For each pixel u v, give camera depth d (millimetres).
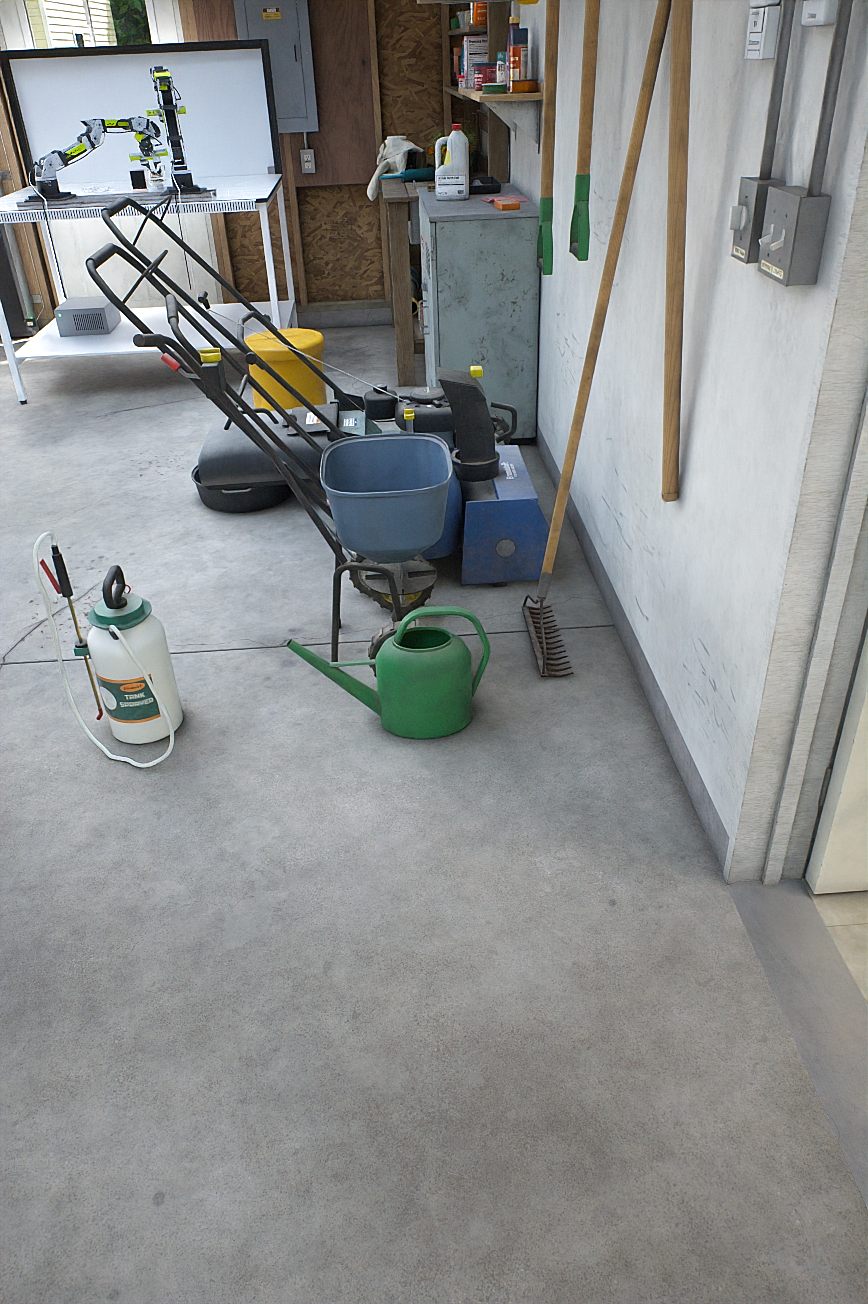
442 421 3436
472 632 2770
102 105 5006
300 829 2094
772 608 1587
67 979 1775
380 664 2285
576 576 3036
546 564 2560
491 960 1775
